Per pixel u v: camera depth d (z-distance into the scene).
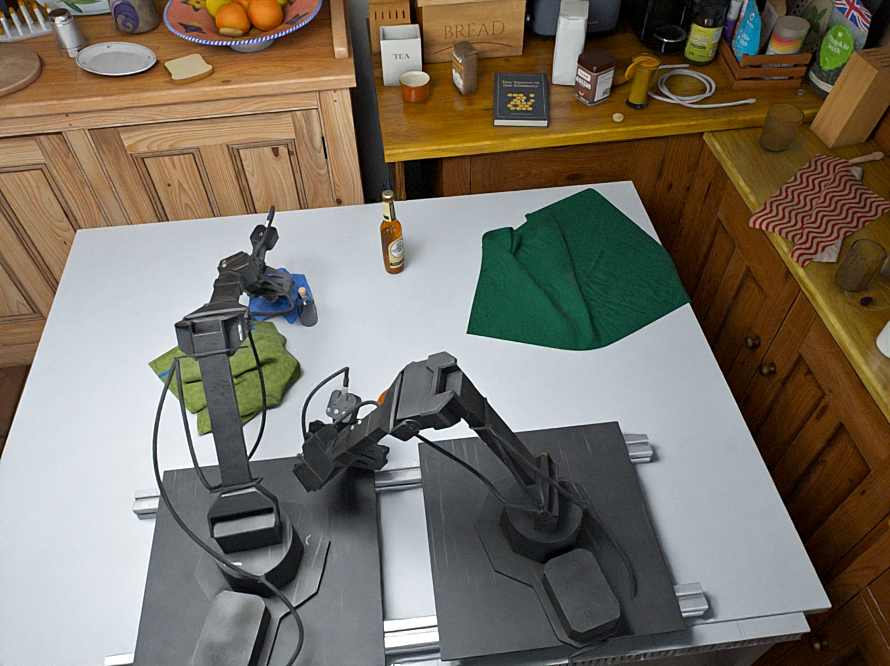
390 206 1.495
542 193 1.829
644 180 2.029
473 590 1.116
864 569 1.265
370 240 1.724
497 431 0.954
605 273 1.632
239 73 1.797
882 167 1.772
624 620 1.081
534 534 1.089
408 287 1.617
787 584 1.158
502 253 1.638
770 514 1.239
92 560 1.208
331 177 2.034
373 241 1.721
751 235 1.763
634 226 1.736
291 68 1.809
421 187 2.818
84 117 1.791
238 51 1.871
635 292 1.590
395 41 1.897
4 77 1.768
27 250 2.091
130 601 1.161
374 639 1.070
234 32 1.775
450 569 1.139
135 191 1.981
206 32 1.792
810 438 1.610
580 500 1.125
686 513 1.243
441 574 1.134
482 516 1.188
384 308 1.576
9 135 1.801
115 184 1.955
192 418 1.394
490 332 1.522
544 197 1.819
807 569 1.174
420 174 2.769
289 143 1.938
